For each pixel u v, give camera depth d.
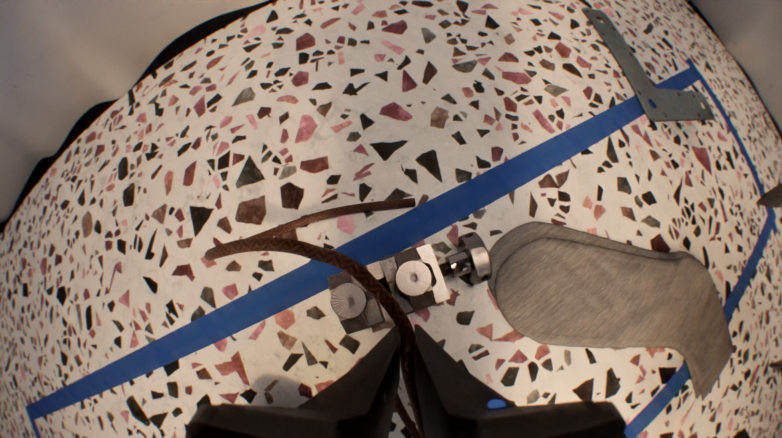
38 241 0.205
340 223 0.202
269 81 0.233
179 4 0.224
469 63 0.232
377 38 0.241
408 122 0.219
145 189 0.213
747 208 0.195
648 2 0.275
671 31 0.260
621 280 0.182
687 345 0.165
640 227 0.195
